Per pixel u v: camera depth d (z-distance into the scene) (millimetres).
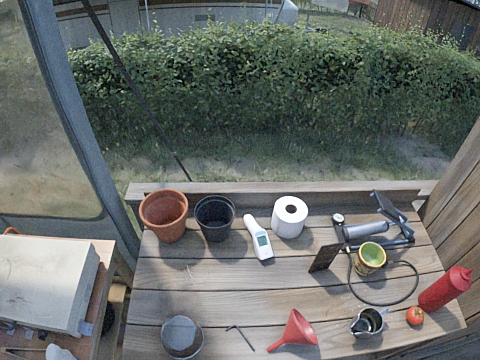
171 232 829
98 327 856
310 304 762
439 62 2709
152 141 3296
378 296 773
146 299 756
